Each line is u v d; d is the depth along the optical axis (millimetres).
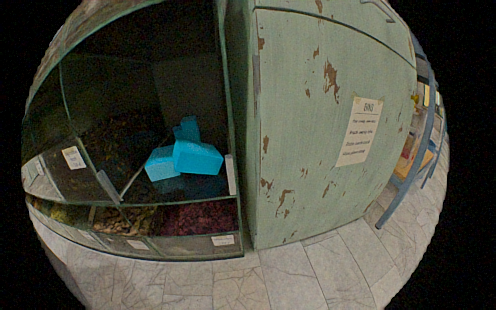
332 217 367
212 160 294
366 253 340
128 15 239
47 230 344
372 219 455
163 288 334
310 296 282
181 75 502
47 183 202
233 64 371
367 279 251
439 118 997
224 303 303
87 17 79
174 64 477
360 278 269
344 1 105
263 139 208
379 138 237
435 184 376
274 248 457
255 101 198
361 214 413
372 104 194
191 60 479
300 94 179
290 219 329
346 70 164
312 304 256
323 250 411
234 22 245
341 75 168
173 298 307
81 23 80
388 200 507
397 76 165
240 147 487
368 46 141
